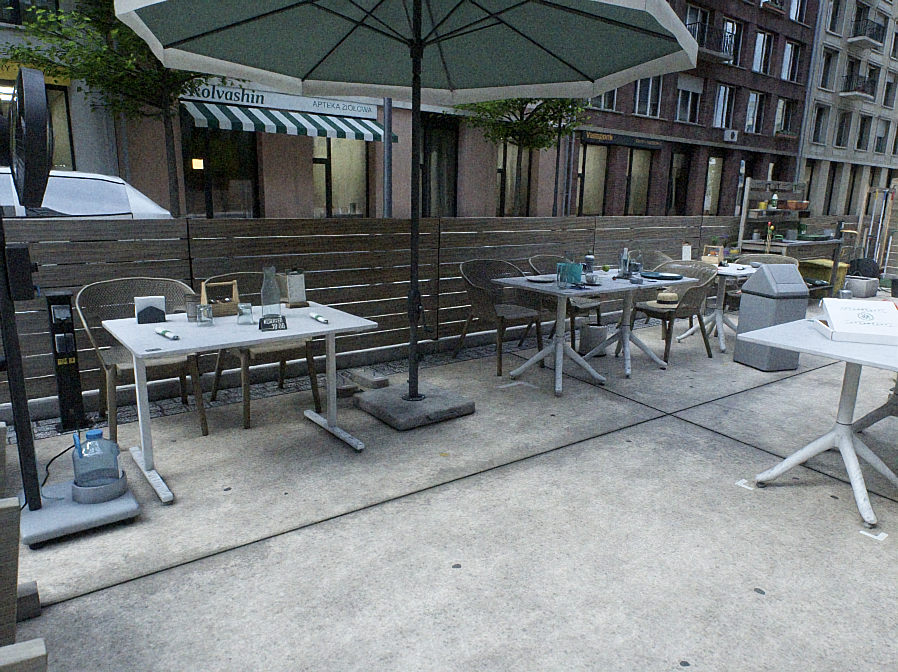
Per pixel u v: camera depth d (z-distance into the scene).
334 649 1.851
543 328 6.049
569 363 5.079
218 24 3.464
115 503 2.508
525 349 5.498
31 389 3.528
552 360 5.158
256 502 2.705
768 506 2.785
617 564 2.316
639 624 1.994
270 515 2.601
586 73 4.236
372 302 4.807
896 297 9.105
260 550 2.348
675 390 4.435
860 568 2.330
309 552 2.343
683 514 2.695
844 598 2.151
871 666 1.838
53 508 2.457
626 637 1.933
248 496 2.756
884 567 2.340
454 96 4.881
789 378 4.809
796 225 8.608
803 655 1.876
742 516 2.691
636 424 3.763
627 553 2.389
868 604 2.122
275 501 2.718
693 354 5.476
